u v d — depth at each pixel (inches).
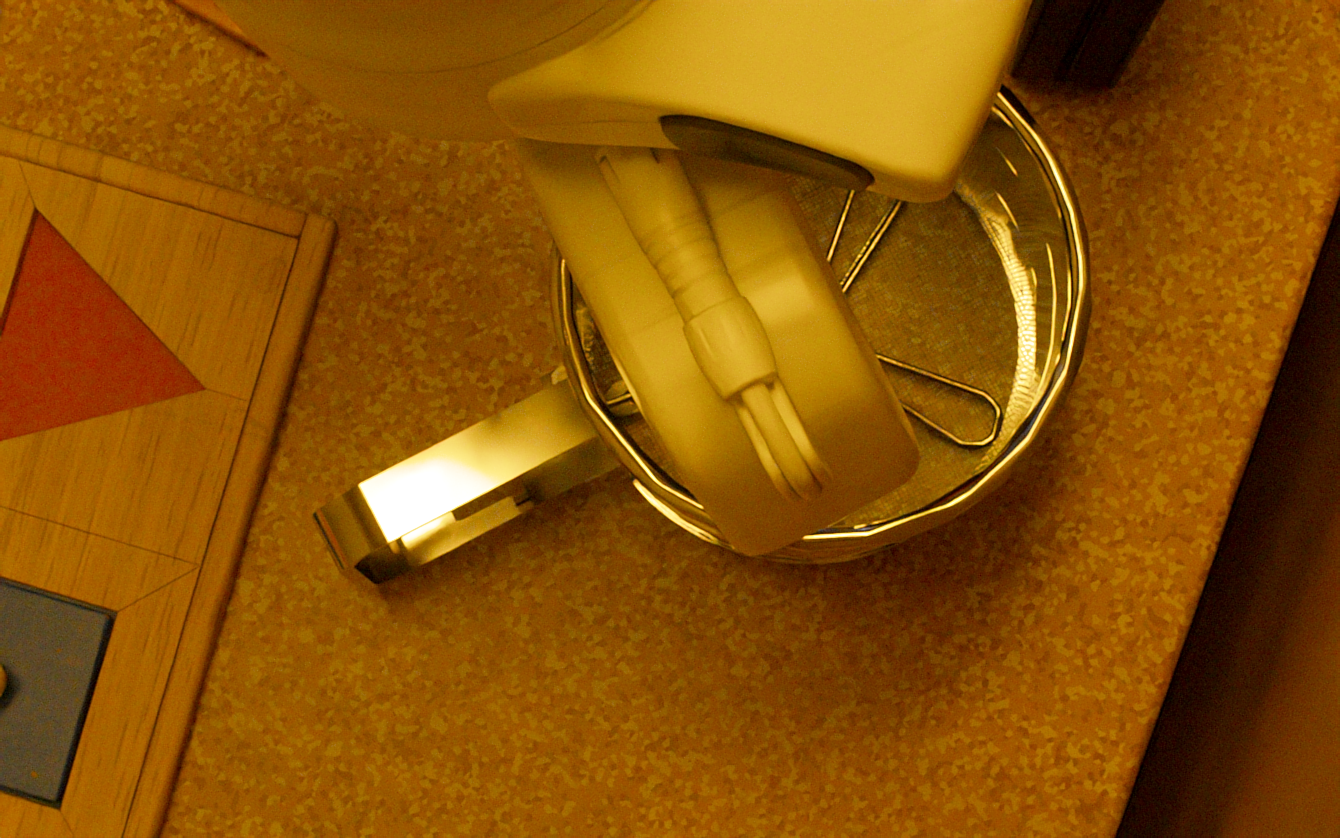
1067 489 40.66
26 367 40.56
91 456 40.21
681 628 40.51
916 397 40.75
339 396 40.75
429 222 40.92
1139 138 41.02
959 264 40.88
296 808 40.33
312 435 40.71
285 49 21.97
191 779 40.36
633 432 40.71
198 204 40.47
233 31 40.83
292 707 40.43
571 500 40.64
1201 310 40.84
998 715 40.43
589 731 40.41
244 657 40.48
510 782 40.36
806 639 40.50
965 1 22.33
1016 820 40.32
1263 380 40.77
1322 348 46.73
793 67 22.19
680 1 22.11
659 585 40.56
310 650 40.49
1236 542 48.46
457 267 40.88
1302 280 40.89
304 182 40.96
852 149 22.24
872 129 22.25
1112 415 40.73
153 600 40.07
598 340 40.80
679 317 24.32
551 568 40.57
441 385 40.76
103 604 40.07
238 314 40.35
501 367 40.78
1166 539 40.61
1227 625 46.28
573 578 40.56
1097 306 40.84
